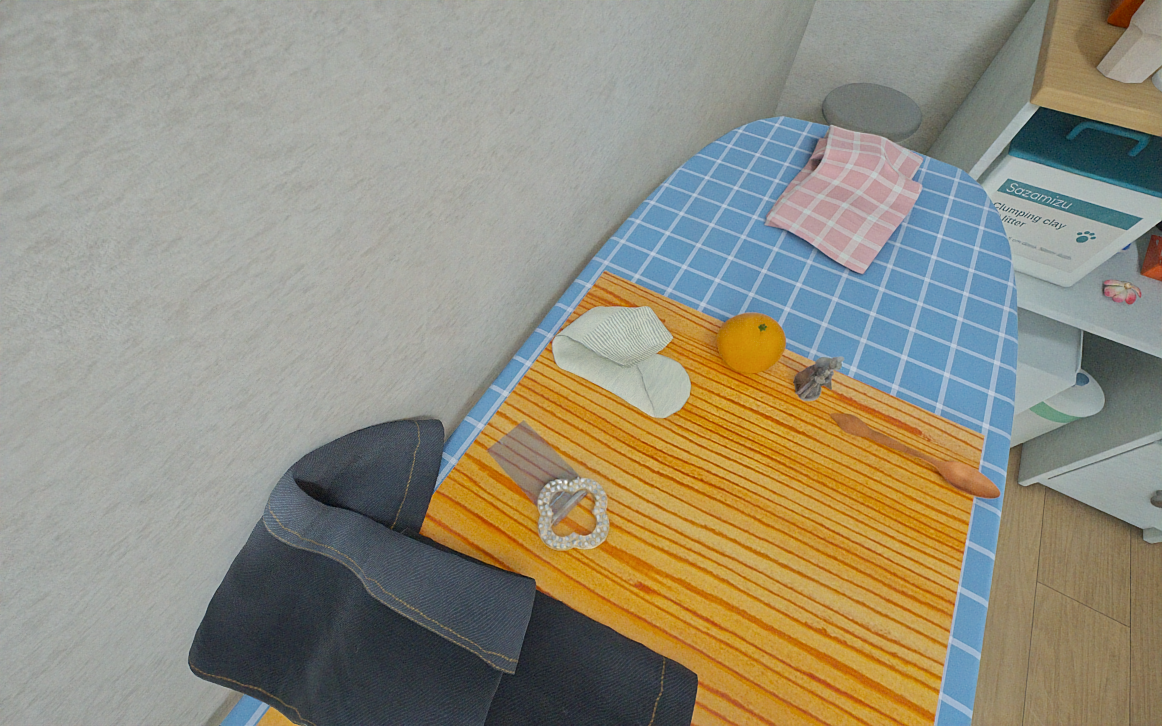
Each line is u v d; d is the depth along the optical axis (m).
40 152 0.134
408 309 0.309
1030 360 0.966
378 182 0.241
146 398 0.190
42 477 0.171
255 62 0.170
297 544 0.281
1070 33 0.710
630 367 0.381
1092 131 0.804
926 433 0.359
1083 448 1.079
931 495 0.335
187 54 0.152
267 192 0.194
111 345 0.171
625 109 0.458
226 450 0.235
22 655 0.193
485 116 0.289
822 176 0.503
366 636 0.270
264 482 0.267
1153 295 0.884
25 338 0.149
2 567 0.173
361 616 0.277
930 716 0.270
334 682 0.262
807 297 0.430
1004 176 0.810
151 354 0.184
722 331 0.368
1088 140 0.791
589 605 0.301
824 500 0.334
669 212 0.489
